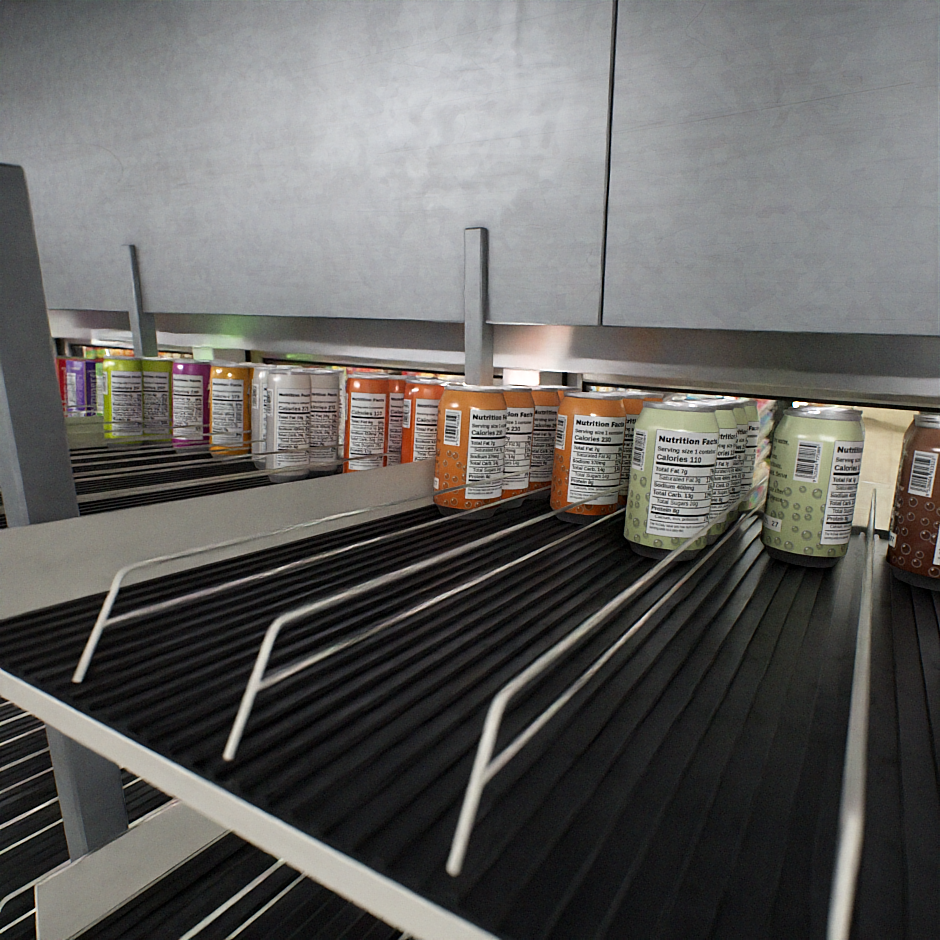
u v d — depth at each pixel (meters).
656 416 0.530
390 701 0.301
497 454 0.633
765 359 0.717
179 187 0.955
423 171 0.751
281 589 0.431
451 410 0.622
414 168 0.756
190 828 0.487
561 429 0.645
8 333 0.347
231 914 0.443
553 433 0.741
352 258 0.828
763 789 0.253
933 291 0.541
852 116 0.543
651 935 0.181
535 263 0.708
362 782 0.243
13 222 0.342
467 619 0.393
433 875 0.201
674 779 0.251
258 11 0.818
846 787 0.214
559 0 0.638
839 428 0.527
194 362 0.977
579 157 0.661
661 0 0.594
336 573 0.460
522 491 0.696
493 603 0.430
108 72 0.977
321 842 0.215
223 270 0.947
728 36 0.574
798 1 0.544
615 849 0.217
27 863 0.591
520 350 0.861
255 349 1.105
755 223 0.595
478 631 0.377
